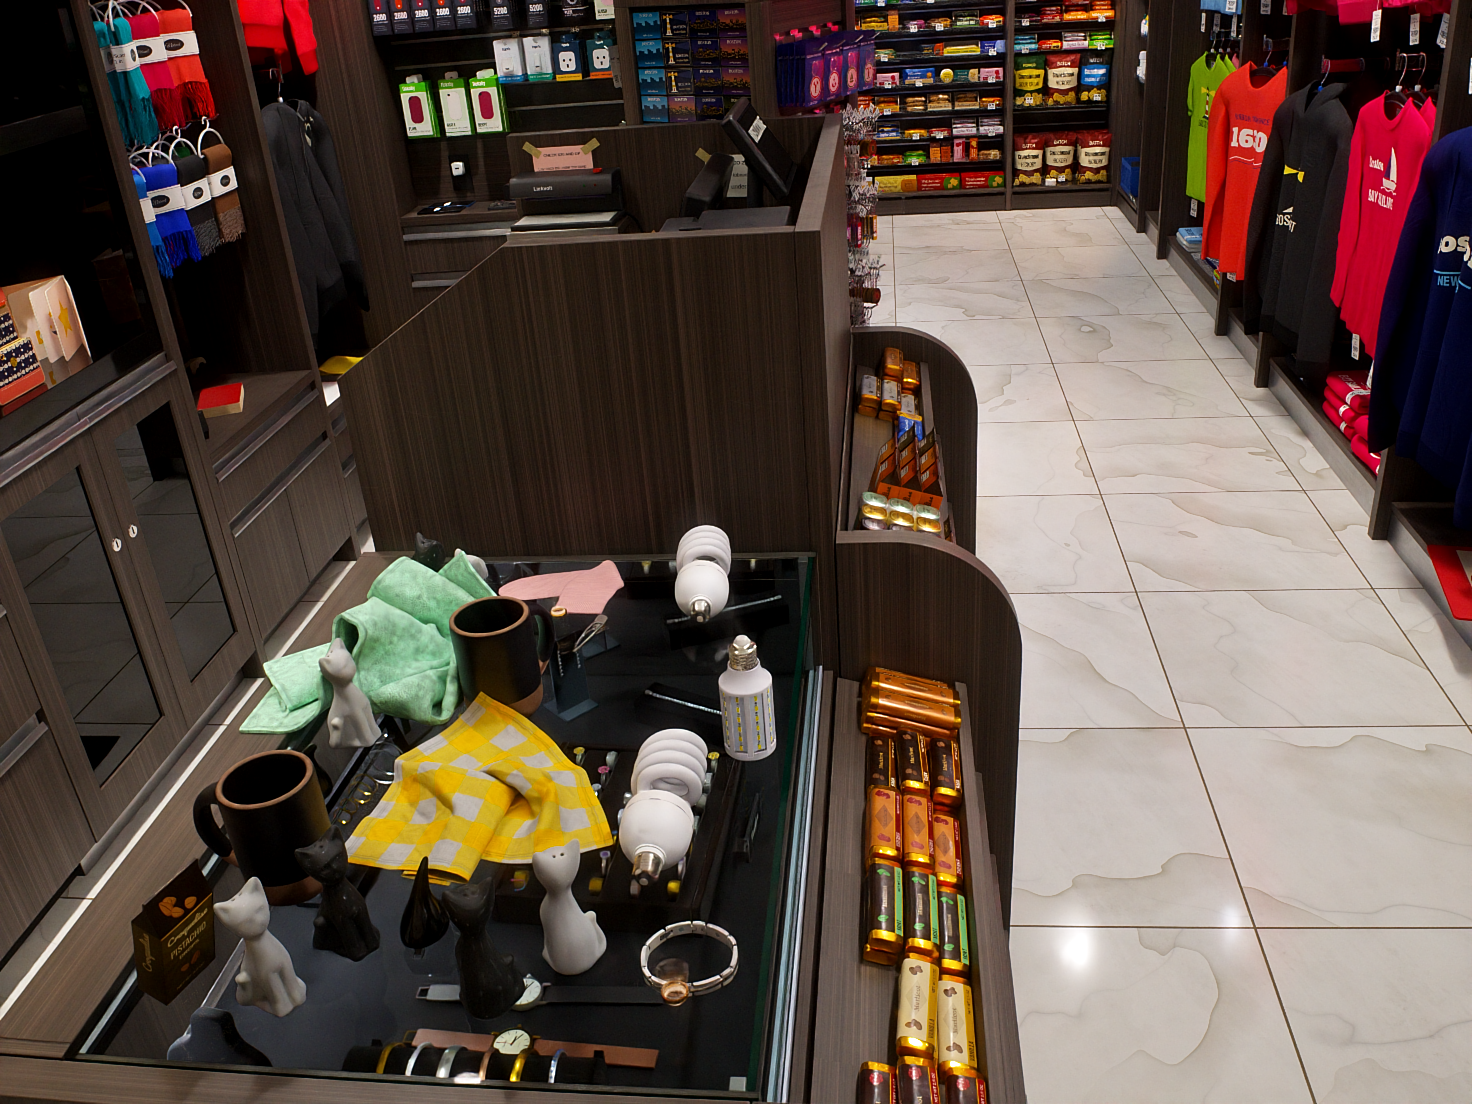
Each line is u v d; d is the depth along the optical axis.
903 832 1.356
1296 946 2.140
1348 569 3.292
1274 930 2.178
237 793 1.036
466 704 1.258
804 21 2.315
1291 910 2.218
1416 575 3.220
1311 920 2.191
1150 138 6.412
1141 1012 2.043
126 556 2.620
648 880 0.994
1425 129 3.028
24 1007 0.949
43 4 2.411
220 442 3.028
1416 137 3.064
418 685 1.247
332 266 3.636
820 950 1.218
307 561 3.454
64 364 2.545
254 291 3.406
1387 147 3.227
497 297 1.458
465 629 1.258
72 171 2.568
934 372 2.342
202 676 2.908
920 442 1.838
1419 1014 1.984
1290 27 4.493
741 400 1.486
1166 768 2.610
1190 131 5.731
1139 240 6.511
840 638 1.625
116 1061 0.897
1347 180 3.505
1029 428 4.322
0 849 2.213
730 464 1.526
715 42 2.265
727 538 1.499
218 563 2.989
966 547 2.505
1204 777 2.573
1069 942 2.196
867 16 7.084
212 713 3.052
